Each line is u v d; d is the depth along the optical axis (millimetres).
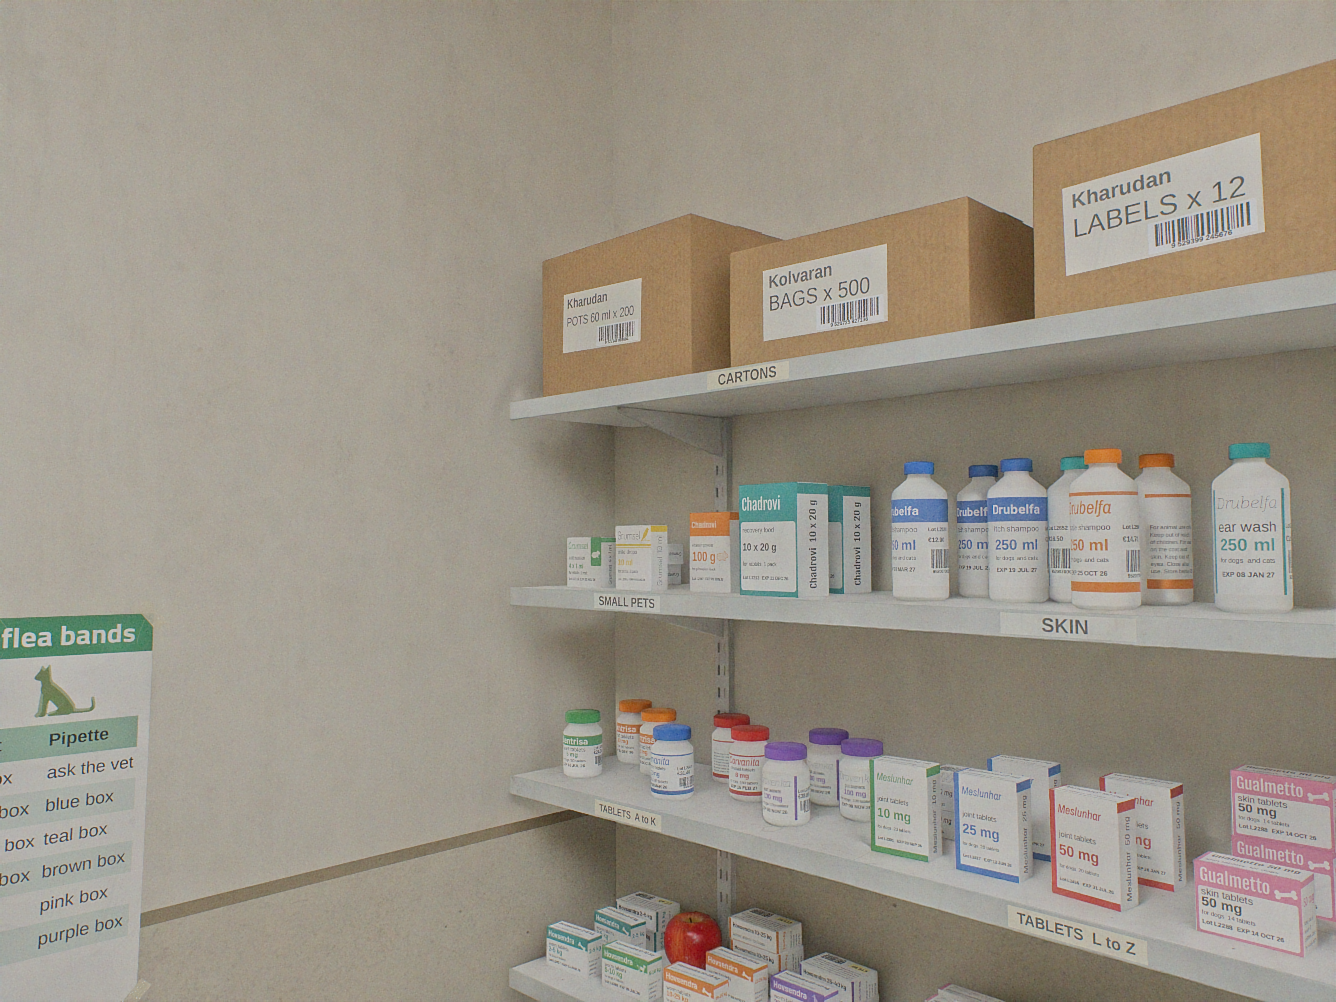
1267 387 1064
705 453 1593
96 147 1205
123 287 1219
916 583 1121
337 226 1405
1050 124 1227
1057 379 1213
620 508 1722
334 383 1394
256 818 1306
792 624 1470
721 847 1215
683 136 1641
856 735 1393
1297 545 1042
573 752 1475
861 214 1406
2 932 1119
